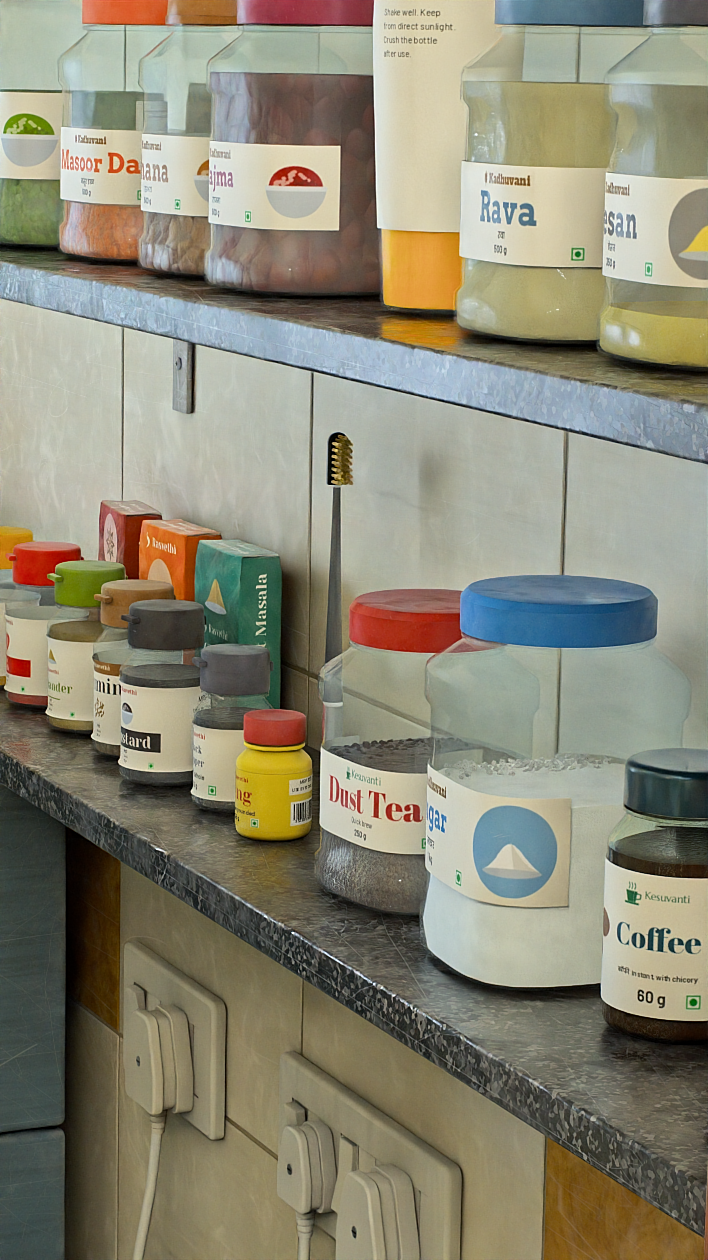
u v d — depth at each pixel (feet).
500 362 3.915
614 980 4.323
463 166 4.236
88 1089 7.371
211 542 6.151
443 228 4.502
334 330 4.339
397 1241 5.732
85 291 5.195
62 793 5.728
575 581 4.679
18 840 6.998
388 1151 5.835
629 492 4.972
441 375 4.052
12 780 5.975
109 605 5.928
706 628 4.787
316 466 6.030
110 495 7.027
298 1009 6.250
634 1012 4.299
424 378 4.096
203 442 6.527
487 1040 4.311
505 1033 4.344
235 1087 6.565
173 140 5.180
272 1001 6.365
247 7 4.847
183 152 5.159
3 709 6.398
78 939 7.376
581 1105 4.052
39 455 7.433
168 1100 6.682
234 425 6.376
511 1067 4.206
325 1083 6.083
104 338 7.007
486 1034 4.338
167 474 6.716
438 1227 5.663
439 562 5.584
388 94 4.504
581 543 5.120
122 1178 7.200
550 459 5.198
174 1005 6.752
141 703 5.718
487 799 4.493
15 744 6.080
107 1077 7.252
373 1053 5.945
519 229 4.100
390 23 4.481
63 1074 7.137
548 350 4.074
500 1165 5.501
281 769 5.335
